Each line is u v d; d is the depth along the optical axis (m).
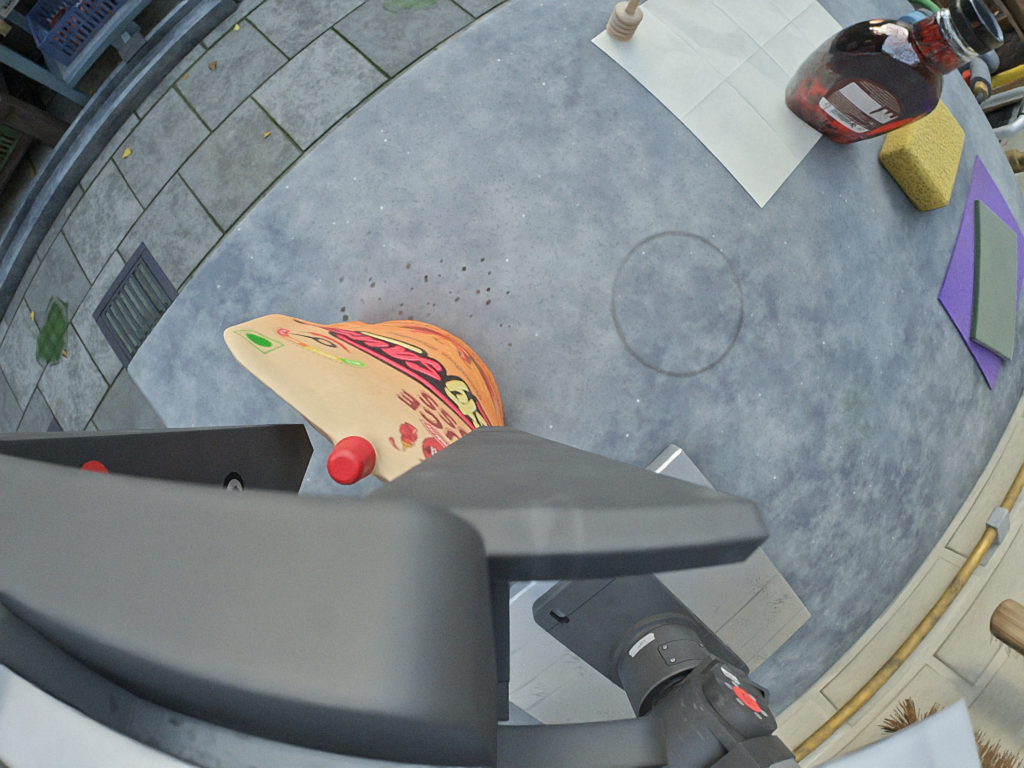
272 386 0.094
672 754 0.168
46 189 0.964
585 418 0.298
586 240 0.286
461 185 0.278
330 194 0.272
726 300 0.297
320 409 0.099
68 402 1.083
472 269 0.283
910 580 0.350
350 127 0.268
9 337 1.033
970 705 0.195
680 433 0.303
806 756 0.289
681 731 0.173
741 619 0.305
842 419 0.313
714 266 0.294
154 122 1.021
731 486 0.311
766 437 0.309
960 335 0.318
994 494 0.316
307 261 0.275
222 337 0.275
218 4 0.921
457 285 0.284
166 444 0.060
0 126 0.712
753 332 0.300
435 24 1.063
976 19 0.106
